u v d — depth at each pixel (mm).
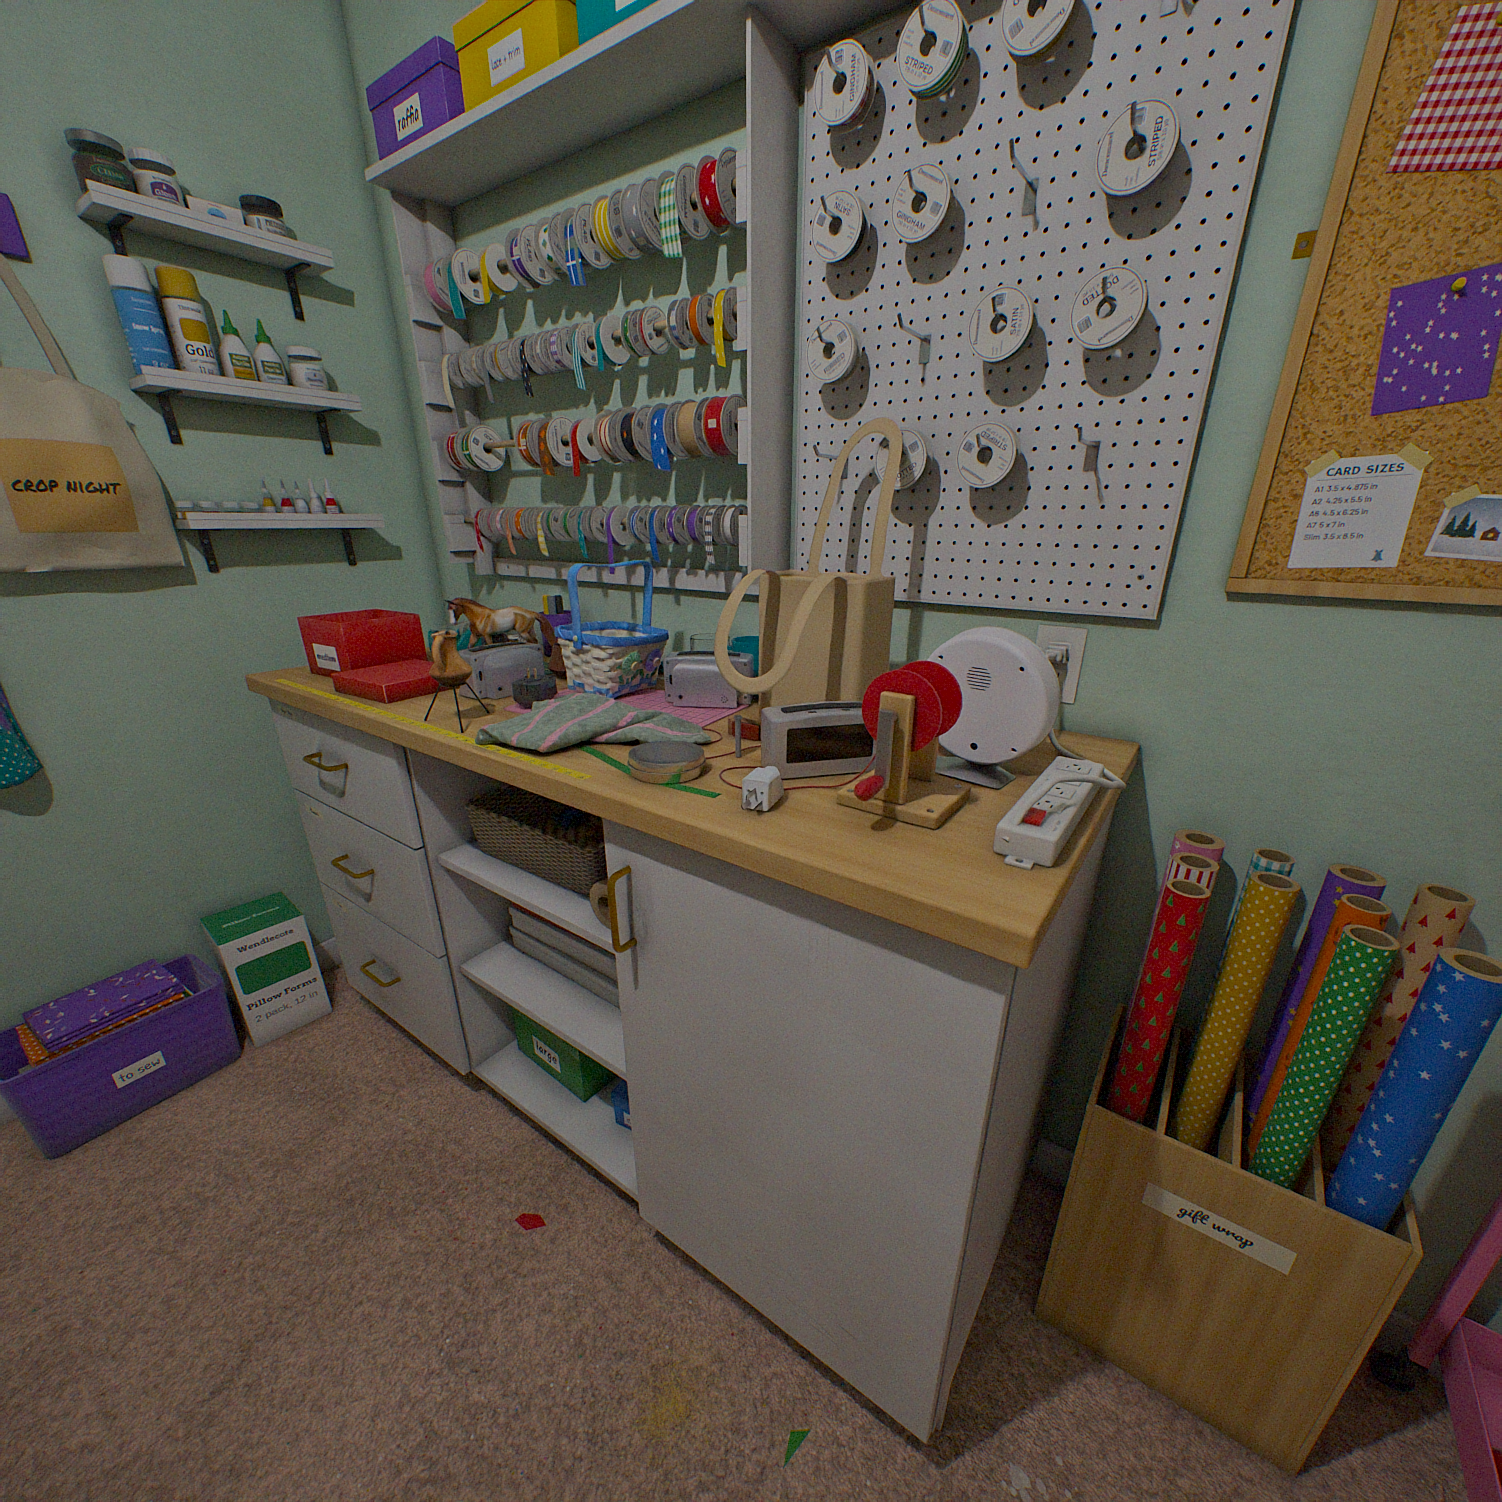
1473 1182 902
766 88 922
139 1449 912
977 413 955
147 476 1316
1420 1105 693
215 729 1558
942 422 986
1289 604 831
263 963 1570
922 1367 802
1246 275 764
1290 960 949
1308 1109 762
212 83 1322
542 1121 1286
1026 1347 1030
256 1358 1012
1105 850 1053
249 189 1401
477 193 1380
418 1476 888
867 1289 818
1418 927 789
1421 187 666
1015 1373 998
